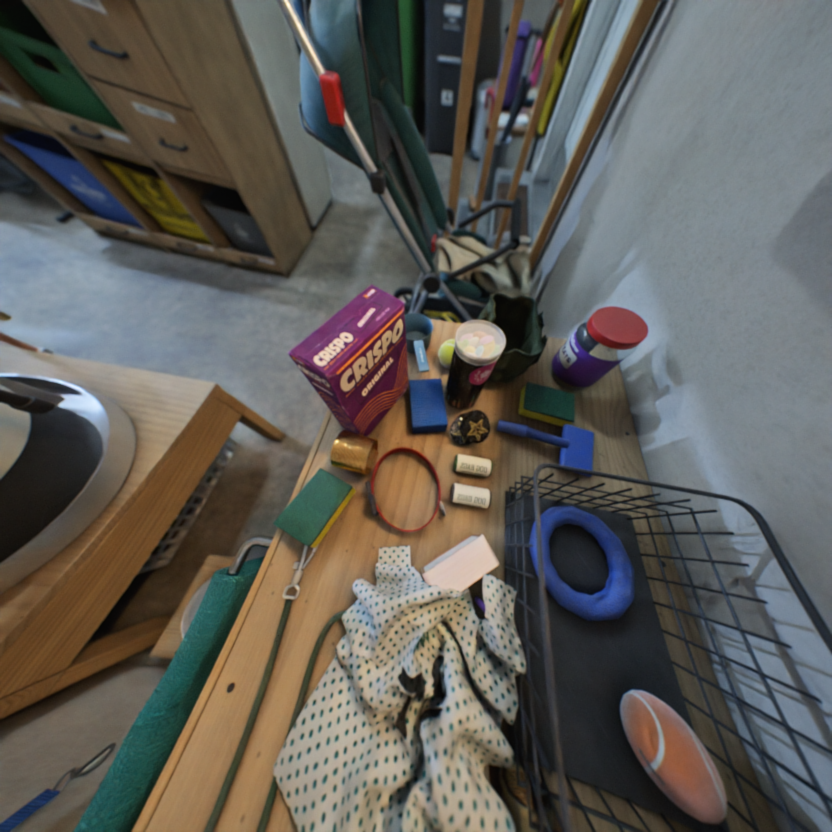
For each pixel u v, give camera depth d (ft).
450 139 8.569
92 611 2.167
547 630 0.767
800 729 0.959
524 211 5.191
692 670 1.143
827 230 1.082
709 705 1.025
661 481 1.436
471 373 1.278
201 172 4.357
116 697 2.221
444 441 1.550
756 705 1.044
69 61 3.884
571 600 1.122
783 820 1.001
